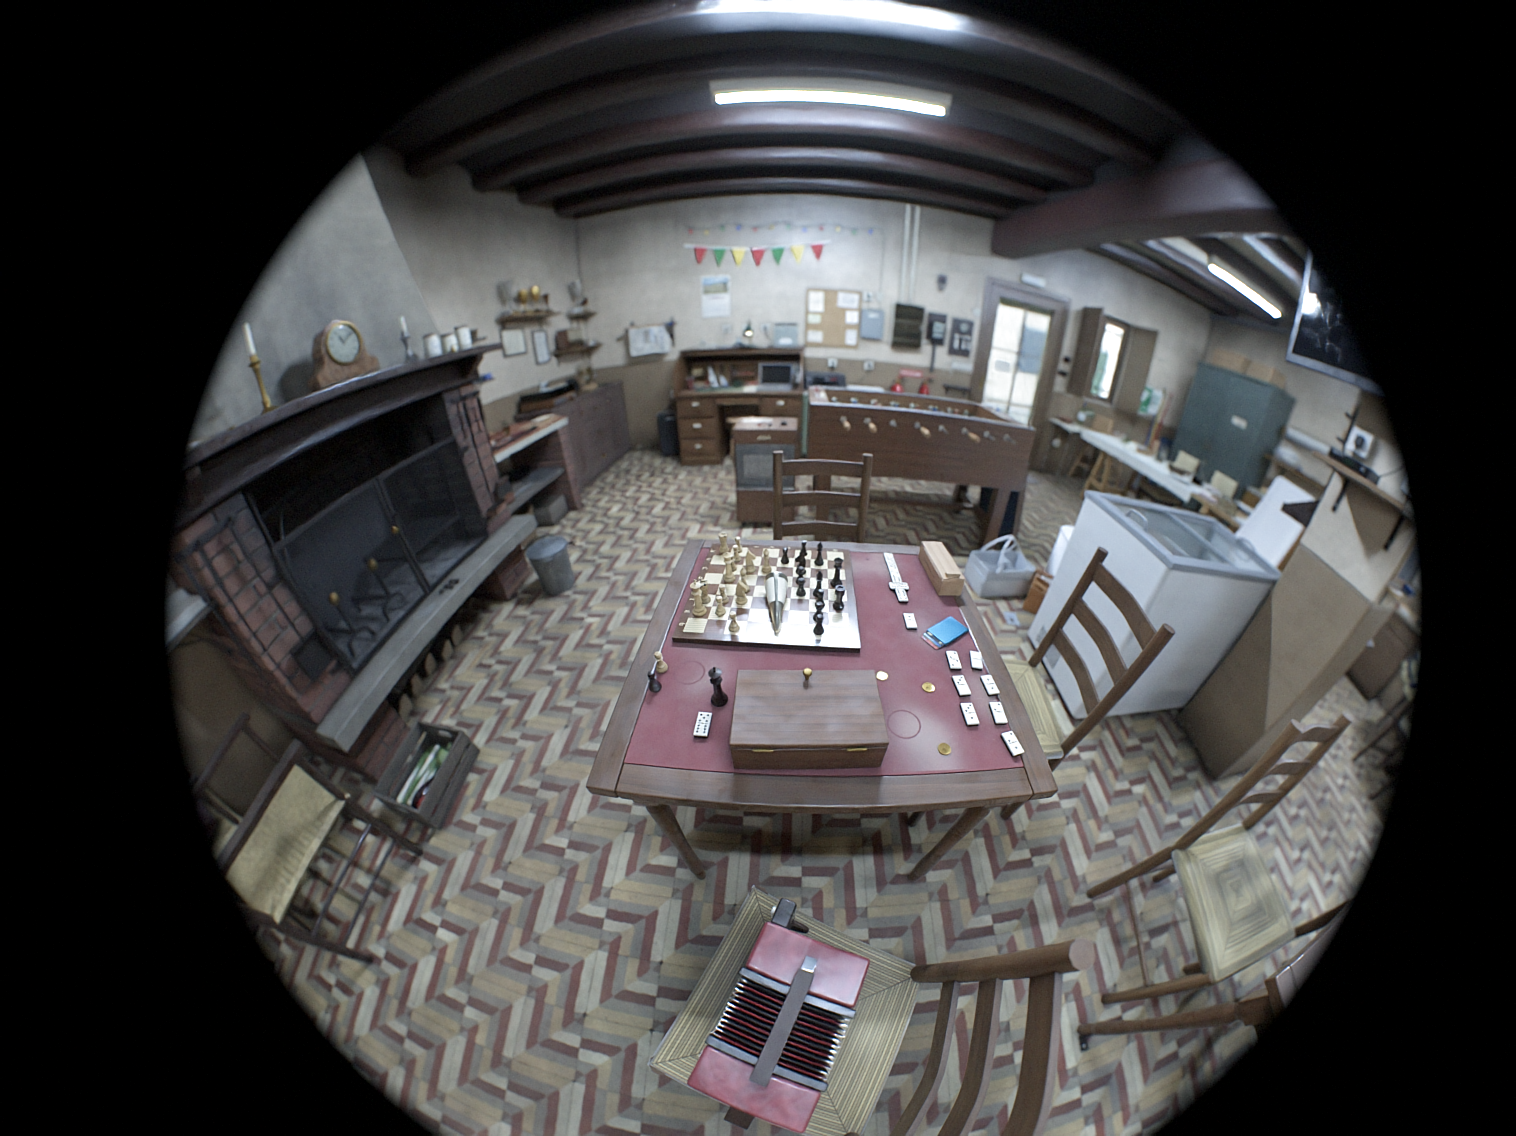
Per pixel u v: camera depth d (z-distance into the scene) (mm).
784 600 886
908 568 1075
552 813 1178
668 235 2952
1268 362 2166
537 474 2771
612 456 3959
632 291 3307
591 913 937
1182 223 986
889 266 3157
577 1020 682
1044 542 3119
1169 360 3262
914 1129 258
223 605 491
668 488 3442
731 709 698
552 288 2770
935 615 917
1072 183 1488
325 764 1092
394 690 1367
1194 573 986
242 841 325
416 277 1356
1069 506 3567
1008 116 1136
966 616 915
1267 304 1529
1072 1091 483
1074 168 1356
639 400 4095
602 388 3537
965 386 3910
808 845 1167
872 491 3446
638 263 3118
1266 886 487
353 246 682
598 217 2741
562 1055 594
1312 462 1927
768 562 1003
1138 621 749
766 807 561
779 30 700
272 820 535
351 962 563
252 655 624
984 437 2126
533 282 2483
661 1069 403
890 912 991
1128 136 827
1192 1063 403
